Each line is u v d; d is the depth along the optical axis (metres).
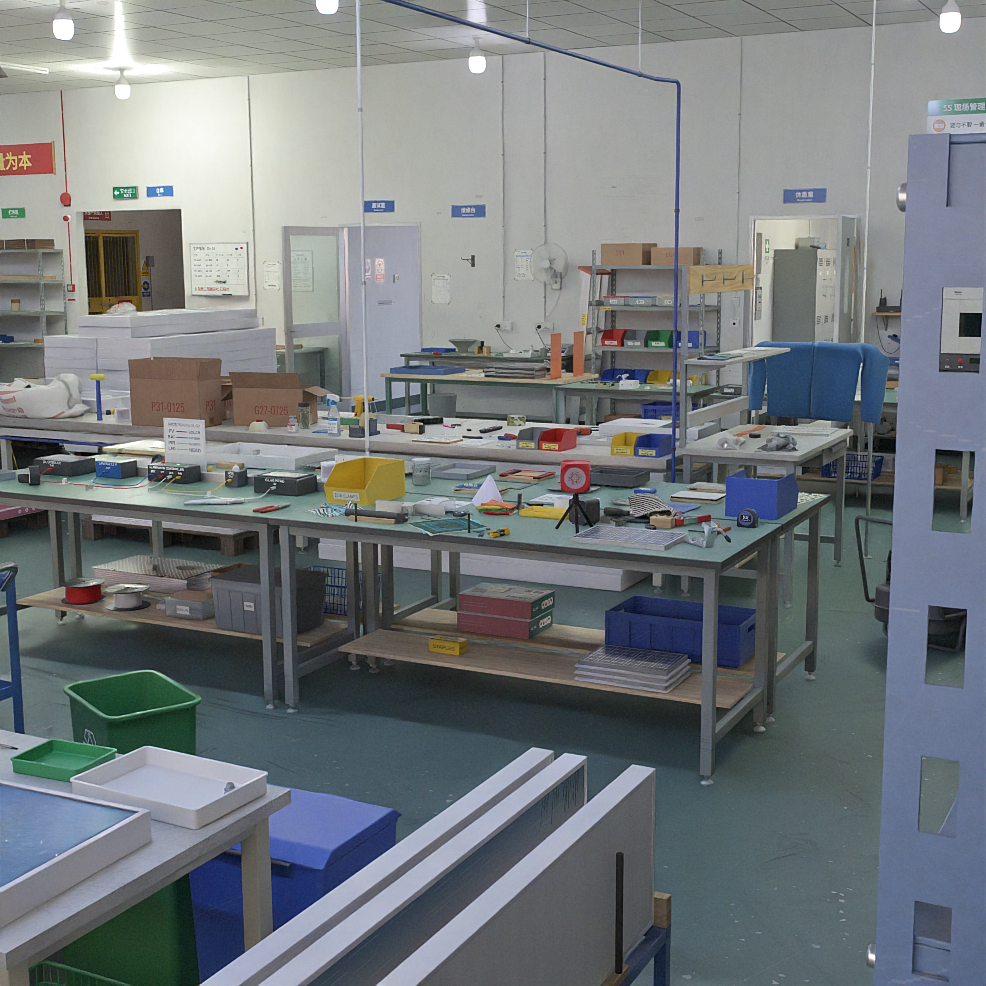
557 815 3.000
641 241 13.412
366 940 2.328
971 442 0.431
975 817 0.448
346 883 2.497
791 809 4.498
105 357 11.879
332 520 5.276
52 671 6.048
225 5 10.963
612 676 5.186
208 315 12.769
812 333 14.451
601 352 13.713
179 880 3.041
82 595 6.459
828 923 3.732
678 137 6.928
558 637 5.845
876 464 9.817
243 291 15.642
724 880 3.992
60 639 6.553
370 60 14.091
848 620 6.802
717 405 7.590
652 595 7.324
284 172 15.171
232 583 5.918
